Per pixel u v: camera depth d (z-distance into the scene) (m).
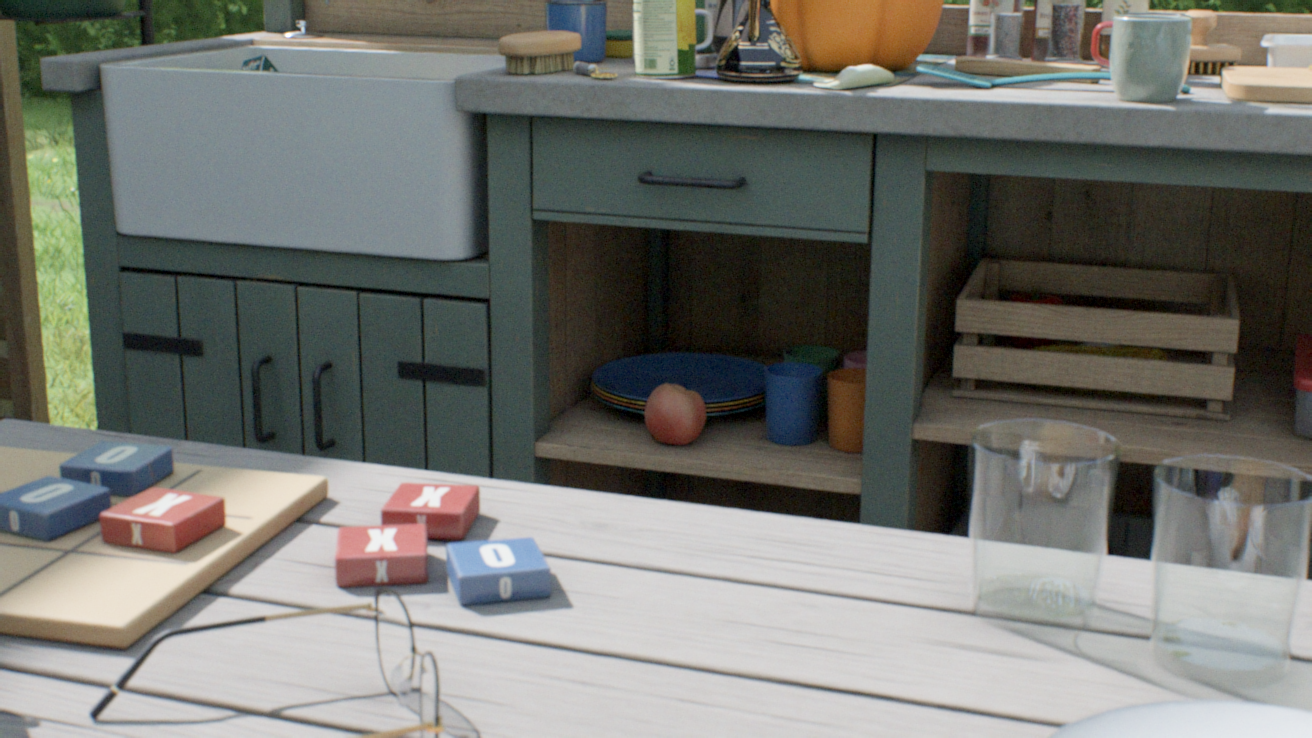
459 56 2.523
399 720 0.773
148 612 0.859
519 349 2.199
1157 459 1.969
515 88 2.069
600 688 0.807
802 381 2.197
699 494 2.784
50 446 1.159
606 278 2.496
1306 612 0.903
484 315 2.198
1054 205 2.482
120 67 2.273
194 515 0.942
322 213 2.230
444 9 2.720
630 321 2.616
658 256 2.663
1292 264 2.395
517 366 2.206
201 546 0.942
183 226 2.307
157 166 2.295
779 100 1.965
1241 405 2.145
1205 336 2.053
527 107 2.069
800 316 2.652
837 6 2.093
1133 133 1.845
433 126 2.145
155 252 2.347
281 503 1.012
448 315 2.215
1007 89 1.996
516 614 0.890
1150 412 2.098
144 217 2.323
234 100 2.229
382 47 2.593
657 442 2.235
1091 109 1.853
